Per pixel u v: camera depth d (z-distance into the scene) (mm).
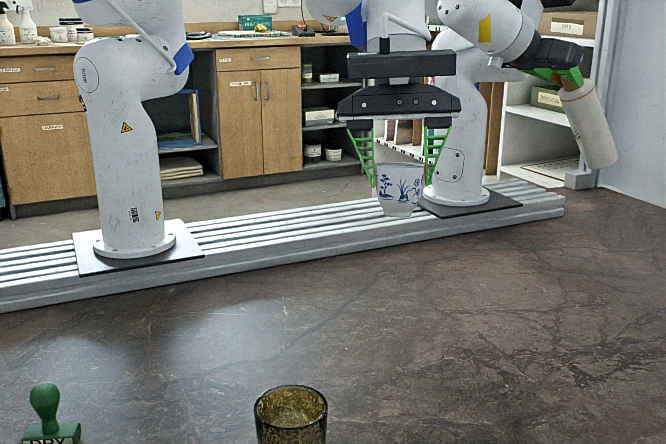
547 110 2246
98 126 927
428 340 839
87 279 943
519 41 923
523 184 1370
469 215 1194
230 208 3706
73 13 3871
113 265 951
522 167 2370
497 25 895
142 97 951
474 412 696
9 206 3746
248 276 1025
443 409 701
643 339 840
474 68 1137
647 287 986
